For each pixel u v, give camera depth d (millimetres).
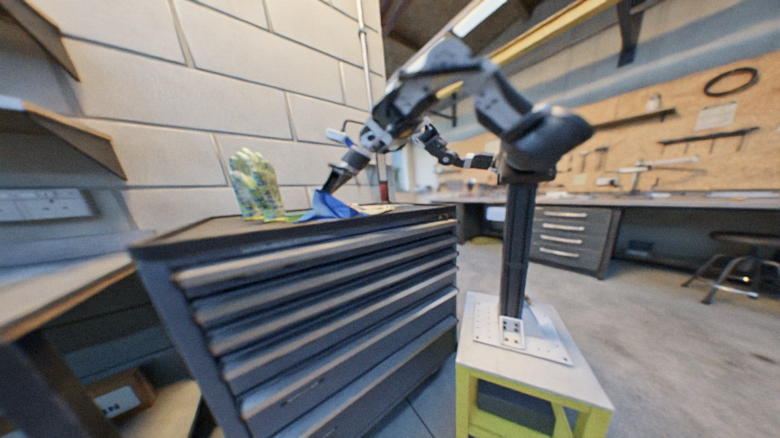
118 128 469
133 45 463
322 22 695
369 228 434
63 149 430
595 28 1730
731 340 916
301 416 410
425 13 2000
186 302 269
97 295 491
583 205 1505
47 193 405
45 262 428
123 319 524
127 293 520
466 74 248
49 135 410
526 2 2019
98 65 440
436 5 1935
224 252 284
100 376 516
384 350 528
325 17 698
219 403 312
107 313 507
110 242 482
